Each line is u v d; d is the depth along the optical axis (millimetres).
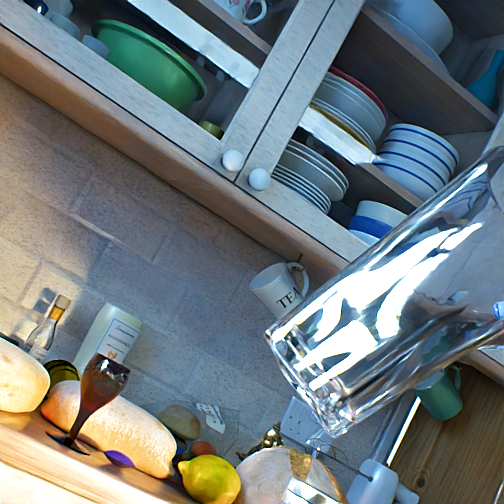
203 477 1268
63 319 1661
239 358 1833
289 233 1504
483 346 446
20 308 1626
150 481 1232
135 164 1709
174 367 1768
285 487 1308
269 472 1329
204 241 1785
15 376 1138
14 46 1281
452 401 1813
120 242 1703
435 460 1928
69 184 1652
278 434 1621
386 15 1651
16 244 1616
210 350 1802
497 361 1743
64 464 1074
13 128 1601
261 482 1317
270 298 1623
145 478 1235
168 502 1141
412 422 2036
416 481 1931
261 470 1339
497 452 1788
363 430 1984
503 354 1749
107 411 1276
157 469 1281
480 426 1863
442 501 1839
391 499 1763
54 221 1643
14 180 1608
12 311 1618
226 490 1273
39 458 1060
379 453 2000
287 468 1337
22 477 1073
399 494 1797
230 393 1828
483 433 1845
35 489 1081
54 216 1643
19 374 1146
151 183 1724
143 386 1741
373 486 1748
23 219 1617
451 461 1878
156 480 1276
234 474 1289
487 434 1835
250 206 1467
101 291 1692
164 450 1288
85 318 1680
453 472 1857
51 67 1306
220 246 1799
